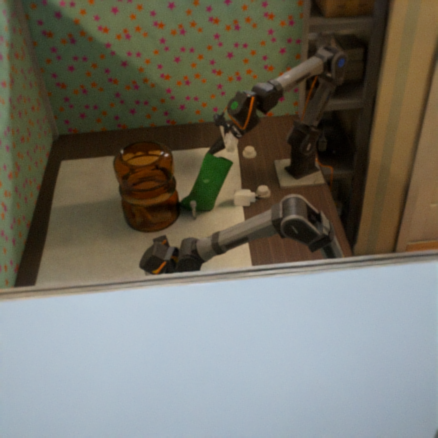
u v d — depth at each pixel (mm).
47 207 1928
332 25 2105
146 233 1798
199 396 981
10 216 1684
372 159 2494
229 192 1928
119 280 803
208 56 2094
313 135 1856
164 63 2099
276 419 1053
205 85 2171
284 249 1717
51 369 897
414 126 2396
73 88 2138
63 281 1662
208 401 994
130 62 2086
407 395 1031
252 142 2155
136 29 2006
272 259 1688
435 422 1106
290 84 1693
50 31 1988
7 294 801
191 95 2195
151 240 1770
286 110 2271
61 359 882
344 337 899
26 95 1944
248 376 952
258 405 1015
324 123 2676
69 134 2266
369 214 2711
